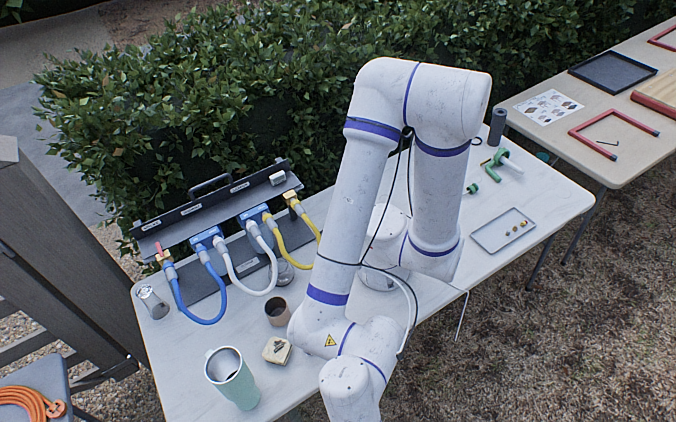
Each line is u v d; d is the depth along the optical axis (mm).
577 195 1712
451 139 861
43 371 1369
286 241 1653
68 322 1611
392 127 865
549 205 1687
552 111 2112
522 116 2104
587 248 2401
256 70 1558
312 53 1672
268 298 1492
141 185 1595
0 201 1195
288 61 1727
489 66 2293
